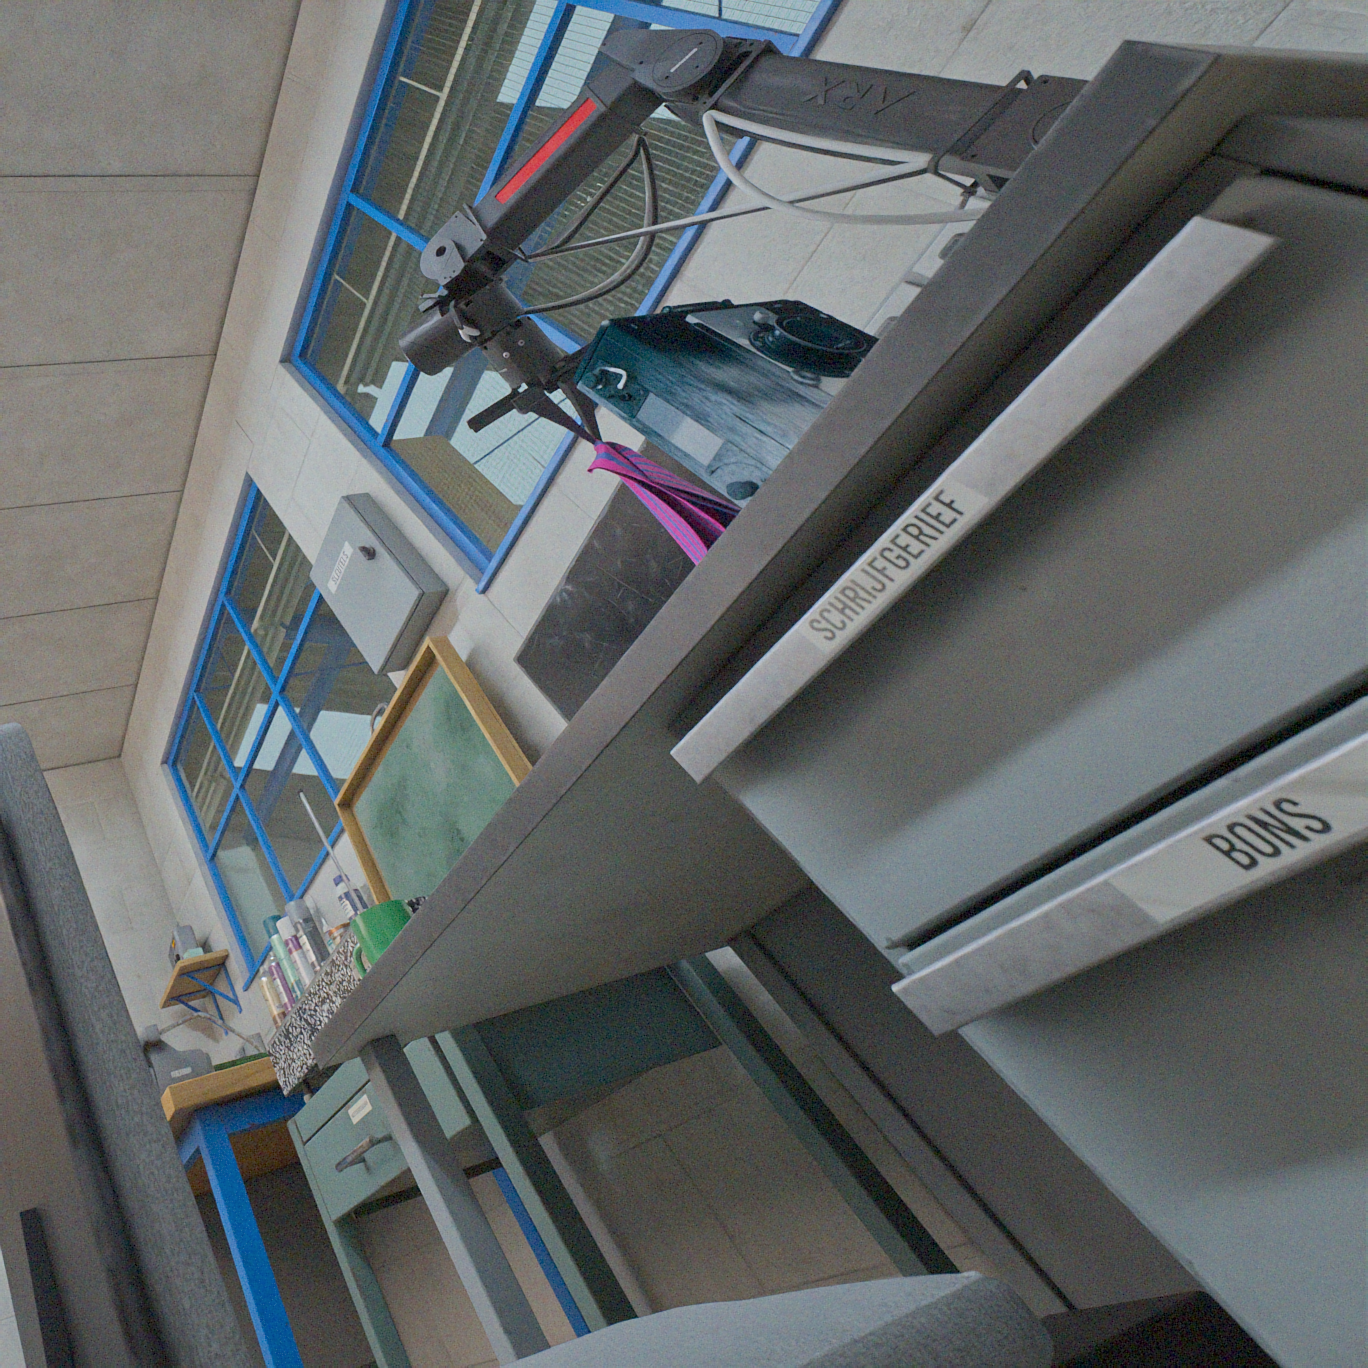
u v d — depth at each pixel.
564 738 0.595
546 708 1.479
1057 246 0.340
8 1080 0.598
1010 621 0.380
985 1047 0.402
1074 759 0.363
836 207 0.990
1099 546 0.351
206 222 2.358
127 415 2.736
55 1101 0.478
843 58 0.972
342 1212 1.353
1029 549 0.372
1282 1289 0.321
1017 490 0.374
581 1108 1.302
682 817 0.712
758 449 0.467
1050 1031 0.378
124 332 2.525
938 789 0.411
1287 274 0.300
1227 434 0.316
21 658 3.416
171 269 2.426
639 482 0.766
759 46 0.671
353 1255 1.369
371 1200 1.397
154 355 2.608
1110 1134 0.363
